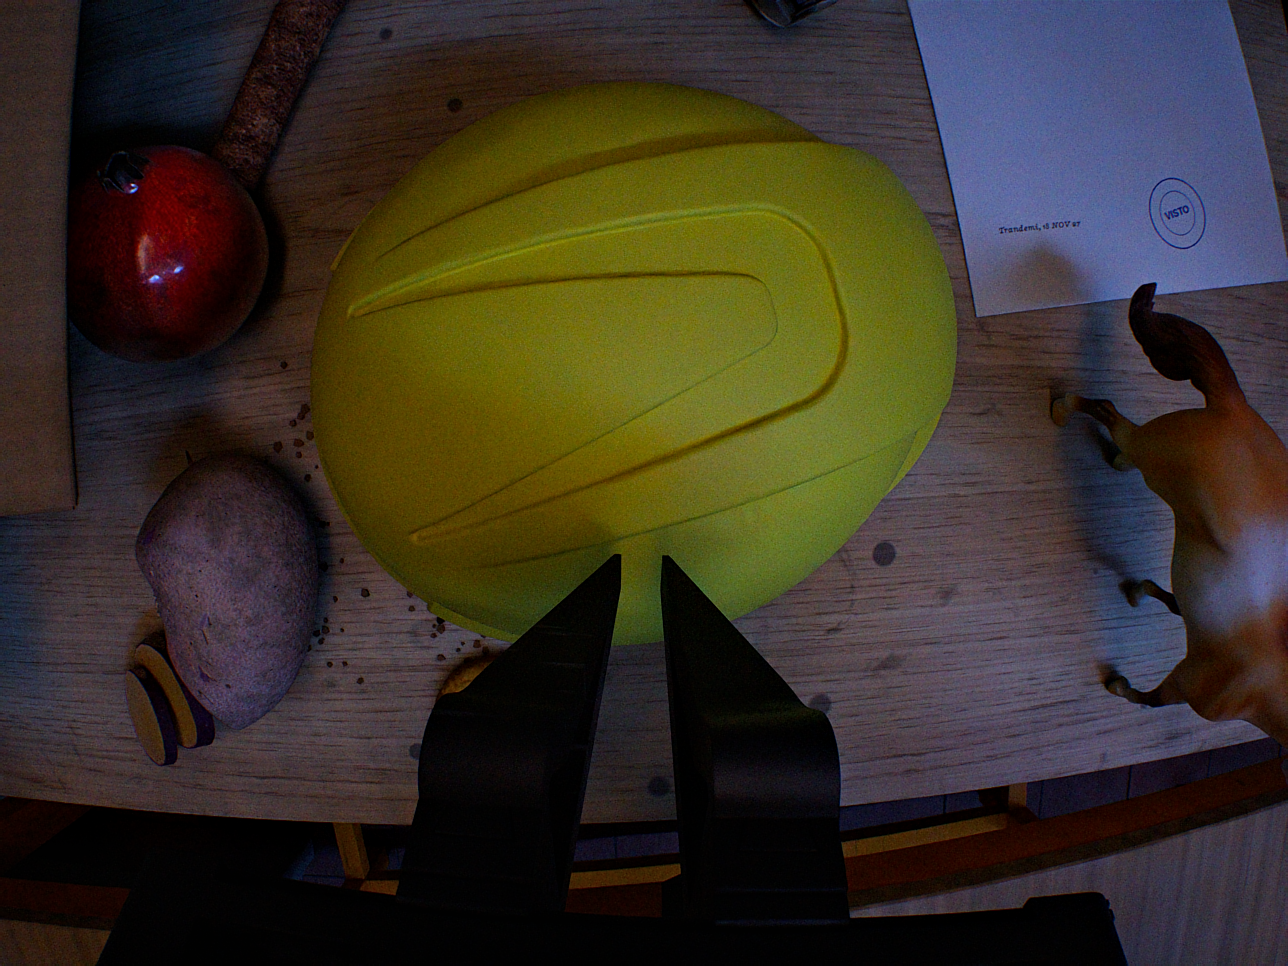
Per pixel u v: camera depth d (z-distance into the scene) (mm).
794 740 114
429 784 112
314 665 371
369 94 346
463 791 112
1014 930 96
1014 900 346
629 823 1318
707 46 345
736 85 347
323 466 316
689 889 138
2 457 205
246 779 377
